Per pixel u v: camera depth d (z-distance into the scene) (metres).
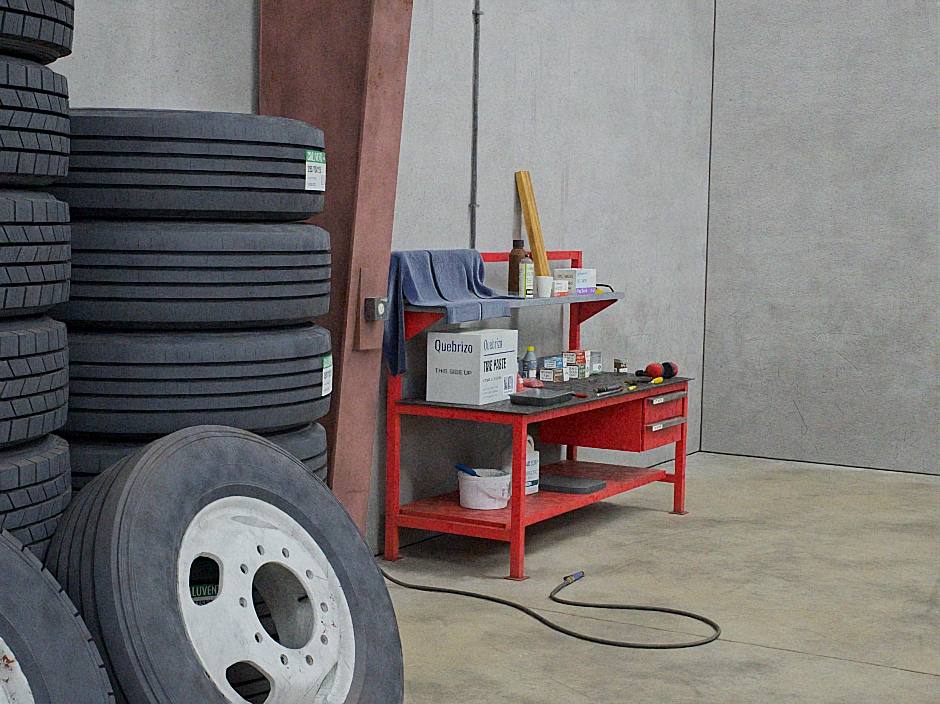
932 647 5.456
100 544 3.379
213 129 4.025
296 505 3.910
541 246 7.605
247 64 5.756
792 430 9.638
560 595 6.103
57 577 3.431
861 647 5.438
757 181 9.643
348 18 5.661
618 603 5.994
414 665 5.115
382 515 6.755
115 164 3.962
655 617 5.794
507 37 7.449
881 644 5.482
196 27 5.496
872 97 9.241
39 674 3.021
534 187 7.786
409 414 6.895
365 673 3.839
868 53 9.235
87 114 3.973
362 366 5.743
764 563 6.747
